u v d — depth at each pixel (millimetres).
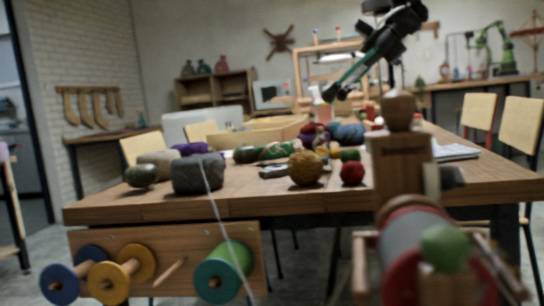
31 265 2690
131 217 803
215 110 3184
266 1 4711
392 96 457
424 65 4527
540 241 2186
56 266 712
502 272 301
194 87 5036
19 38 3460
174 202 781
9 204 2457
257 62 4853
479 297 263
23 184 4987
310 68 4755
